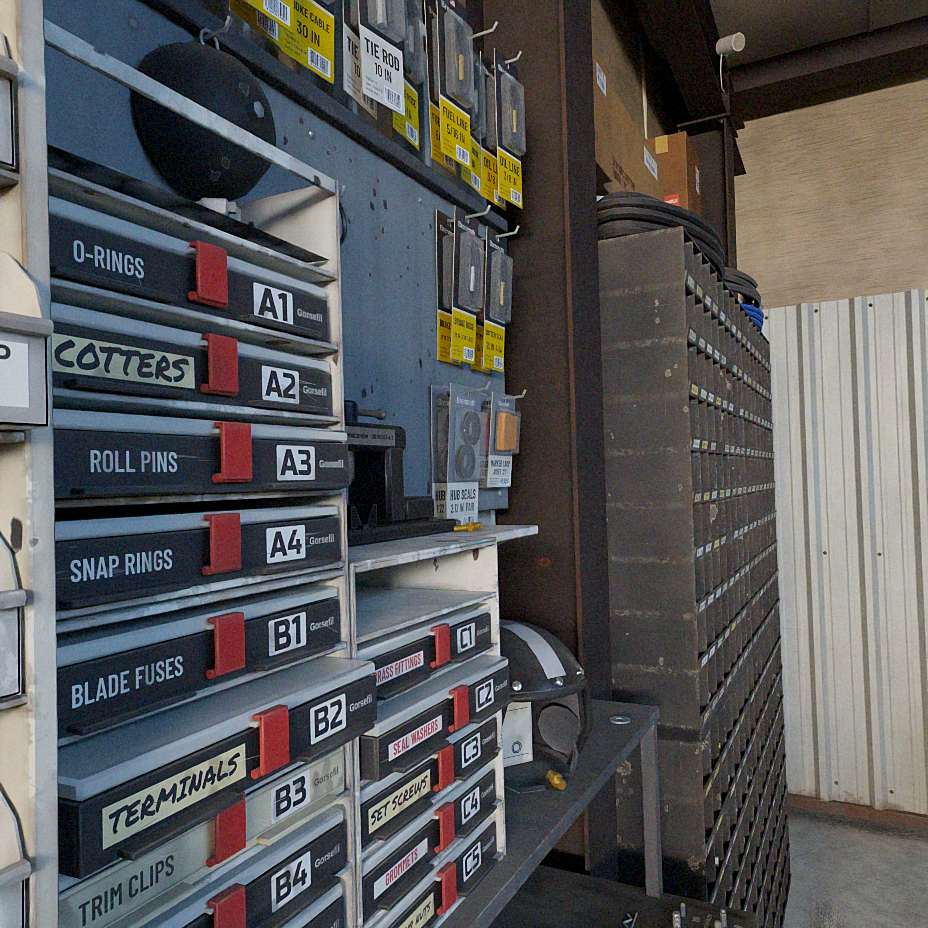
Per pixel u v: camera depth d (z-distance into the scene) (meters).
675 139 3.212
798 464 3.754
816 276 3.853
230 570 0.487
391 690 0.647
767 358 3.039
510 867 0.817
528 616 1.612
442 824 0.712
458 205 1.350
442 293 1.287
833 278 3.818
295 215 0.627
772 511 2.933
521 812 0.950
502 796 0.842
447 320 1.301
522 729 1.112
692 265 1.677
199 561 0.472
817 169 3.857
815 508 3.695
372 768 0.611
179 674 0.455
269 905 0.515
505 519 1.638
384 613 0.726
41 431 0.313
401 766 0.627
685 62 3.101
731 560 2.024
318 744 0.518
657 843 1.346
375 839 0.634
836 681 3.671
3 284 0.309
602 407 1.636
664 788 1.596
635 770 1.624
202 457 0.461
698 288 1.701
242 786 0.454
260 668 0.509
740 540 2.206
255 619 0.516
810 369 3.711
